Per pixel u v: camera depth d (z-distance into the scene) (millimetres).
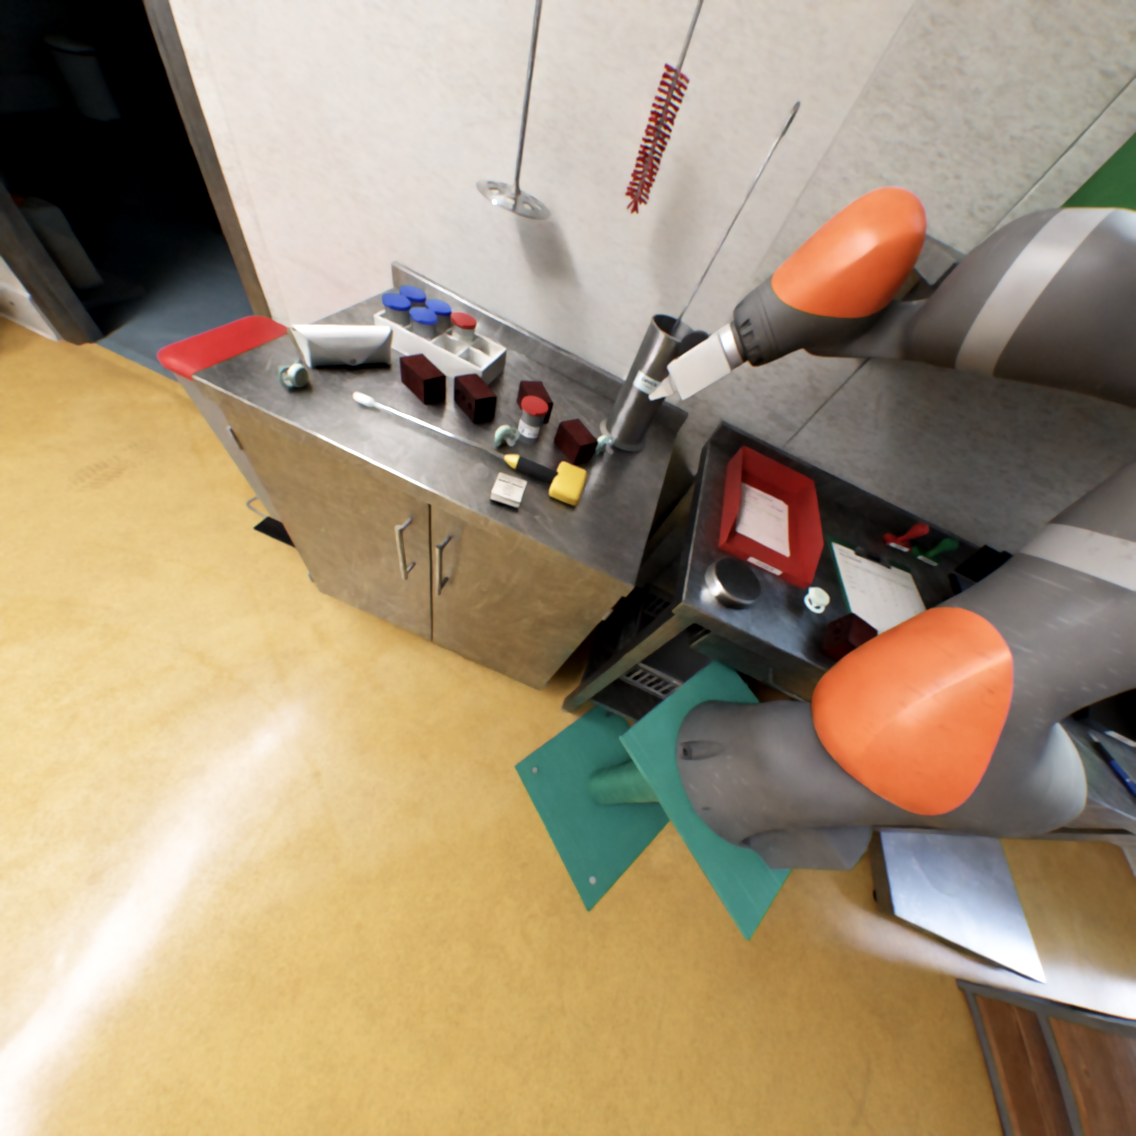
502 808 1159
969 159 574
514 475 692
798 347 535
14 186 1852
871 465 935
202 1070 777
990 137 555
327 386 671
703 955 1119
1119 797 678
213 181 943
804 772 511
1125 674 303
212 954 859
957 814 358
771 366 846
